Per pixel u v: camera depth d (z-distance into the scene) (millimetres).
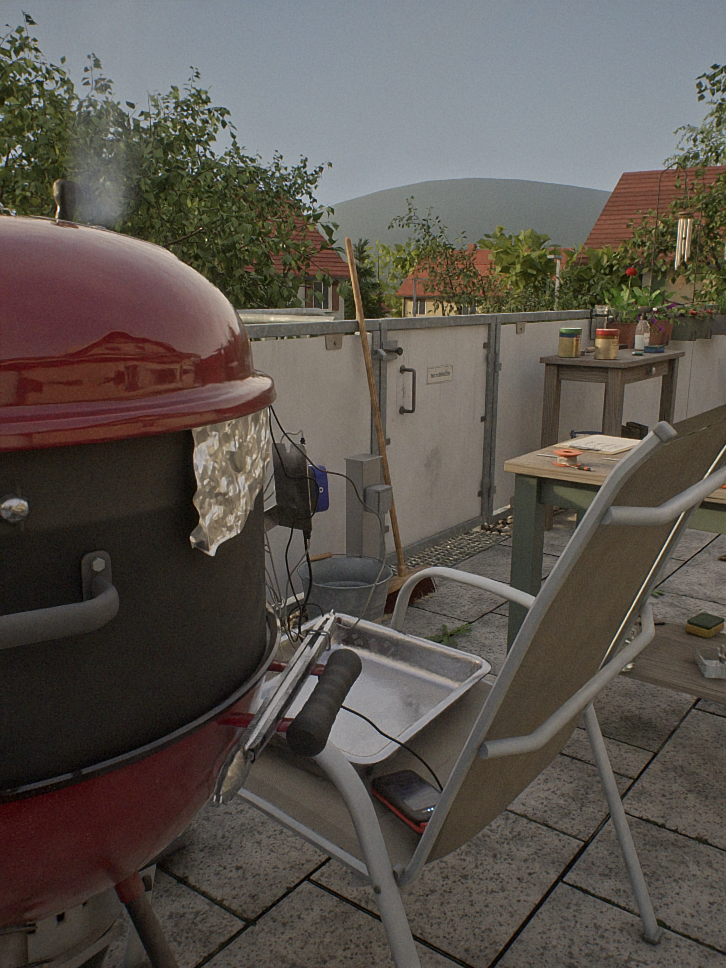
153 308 649
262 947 1479
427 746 1370
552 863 1700
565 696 1257
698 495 926
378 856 1022
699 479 1239
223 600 730
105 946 880
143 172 8435
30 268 600
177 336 658
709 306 6405
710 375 6716
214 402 667
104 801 655
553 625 994
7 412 563
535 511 2043
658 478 985
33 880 655
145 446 628
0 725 599
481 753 949
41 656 603
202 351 682
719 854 1729
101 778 647
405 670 1592
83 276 621
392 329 3141
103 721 642
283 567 2838
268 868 1681
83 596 610
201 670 712
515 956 1463
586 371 3781
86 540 607
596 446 2221
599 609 1162
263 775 1257
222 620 732
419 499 3489
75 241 661
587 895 1611
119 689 646
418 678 1569
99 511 608
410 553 3467
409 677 1572
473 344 3661
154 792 691
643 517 824
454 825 1064
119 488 617
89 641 622
